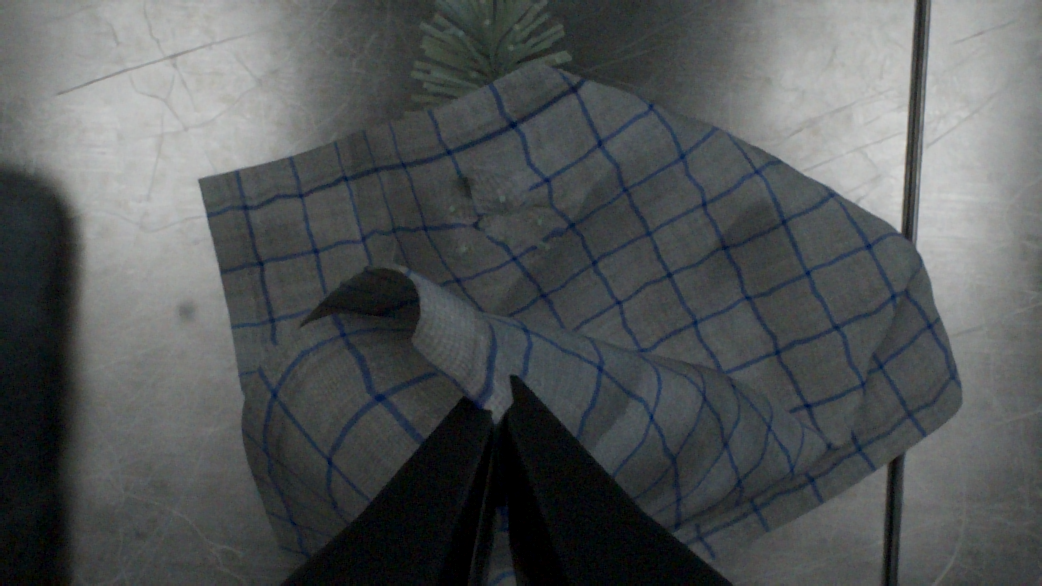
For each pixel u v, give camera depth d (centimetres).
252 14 26.1
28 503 26.3
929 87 25.8
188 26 26.2
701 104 25.9
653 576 8.0
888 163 25.8
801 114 25.8
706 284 25.2
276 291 25.9
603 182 22.5
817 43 25.8
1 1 26.3
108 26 26.2
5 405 26.3
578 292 24.4
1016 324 25.7
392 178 23.1
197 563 26.2
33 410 26.3
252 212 25.9
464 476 9.7
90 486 26.3
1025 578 25.7
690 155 23.1
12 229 26.3
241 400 26.2
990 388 25.7
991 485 25.7
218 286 26.2
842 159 25.8
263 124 26.1
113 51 26.2
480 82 21.7
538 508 9.2
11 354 26.3
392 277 12.9
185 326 26.2
